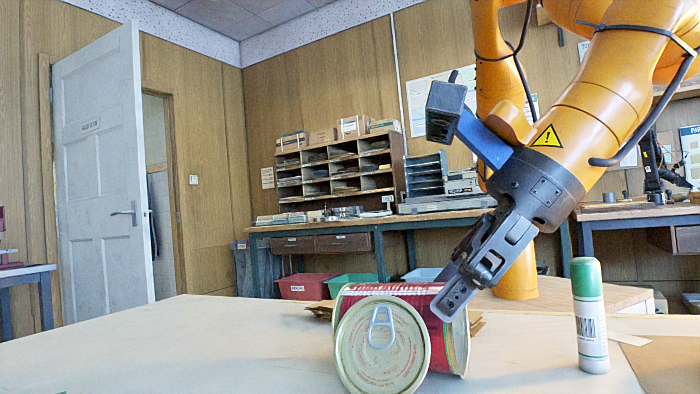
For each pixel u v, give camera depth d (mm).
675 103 2109
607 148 298
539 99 2475
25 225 2103
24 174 2120
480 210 2004
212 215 3332
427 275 2636
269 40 3634
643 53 286
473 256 281
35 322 2092
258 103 3724
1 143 2037
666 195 1954
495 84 649
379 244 2348
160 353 465
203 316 638
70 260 2186
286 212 3308
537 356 357
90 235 2070
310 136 3086
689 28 286
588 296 311
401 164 2844
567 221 1833
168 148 3081
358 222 2376
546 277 966
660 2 281
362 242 2413
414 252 2882
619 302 695
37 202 2169
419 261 2904
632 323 412
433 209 2244
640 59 287
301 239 2656
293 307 648
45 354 491
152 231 3479
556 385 298
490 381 318
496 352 377
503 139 341
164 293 3469
